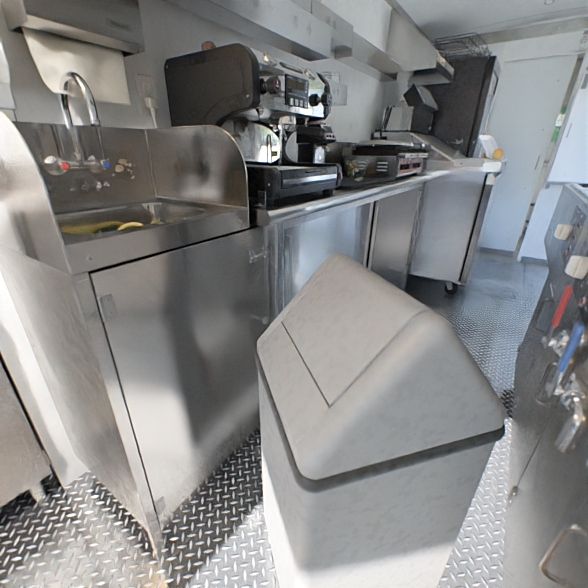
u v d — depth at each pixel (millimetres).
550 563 544
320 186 1085
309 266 1227
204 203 927
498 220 3363
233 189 855
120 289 610
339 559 558
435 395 441
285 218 905
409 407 435
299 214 960
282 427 527
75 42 761
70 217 800
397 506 539
